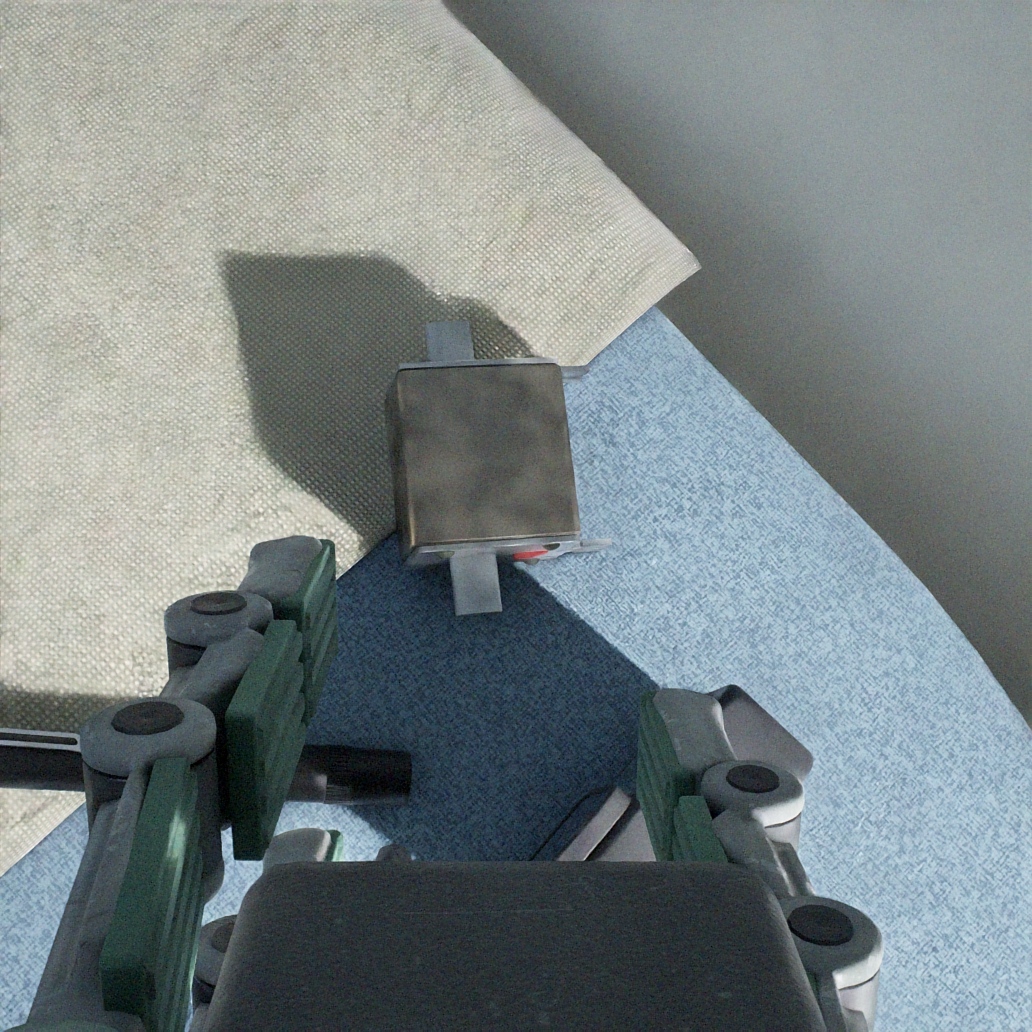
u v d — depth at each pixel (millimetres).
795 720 363
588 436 374
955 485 432
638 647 361
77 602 336
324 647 200
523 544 333
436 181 383
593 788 348
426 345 370
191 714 147
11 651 330
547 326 379
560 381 344
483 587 341
